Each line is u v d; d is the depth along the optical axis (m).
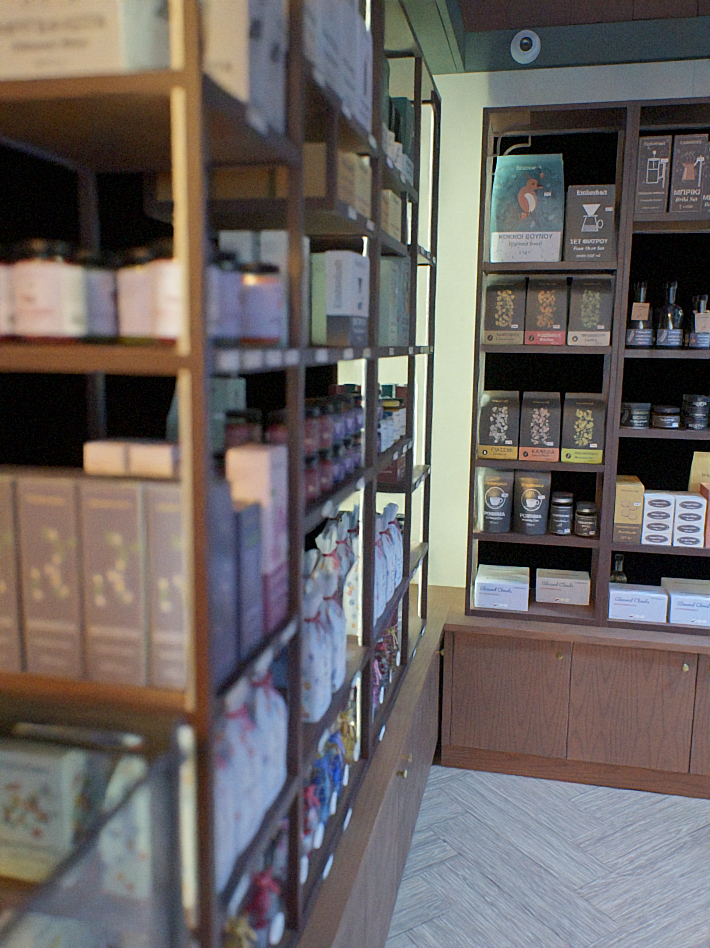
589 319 2.750
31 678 1.002
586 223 2.712
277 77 1.097
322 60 1.296
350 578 1.909
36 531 0.978
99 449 1.175
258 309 1.117
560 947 2.132
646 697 2.796
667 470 3.057
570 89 2.960
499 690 2.905
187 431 0.875
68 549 0.972
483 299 3.087
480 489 2.944
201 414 0.865
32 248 0.912
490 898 2.314
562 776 2.935
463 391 3.208
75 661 0.993
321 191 1.397
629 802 2.807
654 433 2.741
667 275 2.954
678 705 2.777
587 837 2.605
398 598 2.226
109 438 1.356
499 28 3.294
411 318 2.285
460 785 2.898
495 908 2.274
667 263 2.948
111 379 1.354
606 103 2.620
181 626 0.955
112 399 1.360
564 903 2.298
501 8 3.281
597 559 3.145
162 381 1.537
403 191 2.053
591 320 2.749
